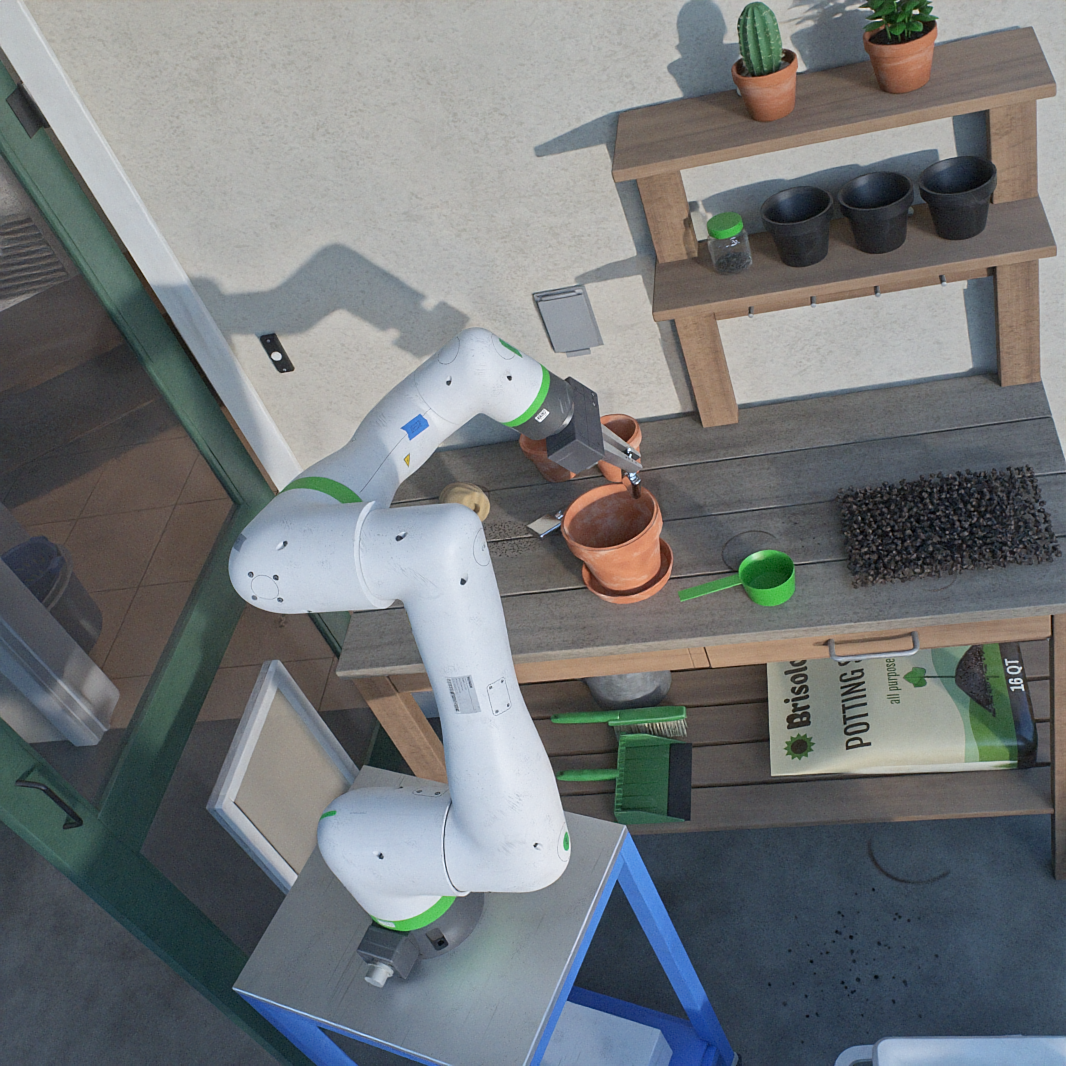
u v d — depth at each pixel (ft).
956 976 7.647
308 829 9.850
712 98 6.022
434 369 5.528
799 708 8.027
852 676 7.934
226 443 7.999
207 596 7.641
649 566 6.541
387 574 4.317
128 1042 8.925
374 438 5.261
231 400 7.888
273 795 10.202
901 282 6.658
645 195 6.364
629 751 8.452
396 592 4.373
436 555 4.252
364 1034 5.172
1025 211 6.086
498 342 5.504
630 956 8.332
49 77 6.347
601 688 8.530
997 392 7.013
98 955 9.542
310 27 6.090
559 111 6.276
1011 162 6.028
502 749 4.570
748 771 8.090
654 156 5.768
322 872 5.816
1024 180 6.090
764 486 6.991
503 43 6.034
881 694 7.765
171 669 7.225
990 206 6.196
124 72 6.368
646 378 7.495
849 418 7.199
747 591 6.342
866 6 5.337
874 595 6.216
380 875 4.894
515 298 7.166
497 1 5.896
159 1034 8.901
